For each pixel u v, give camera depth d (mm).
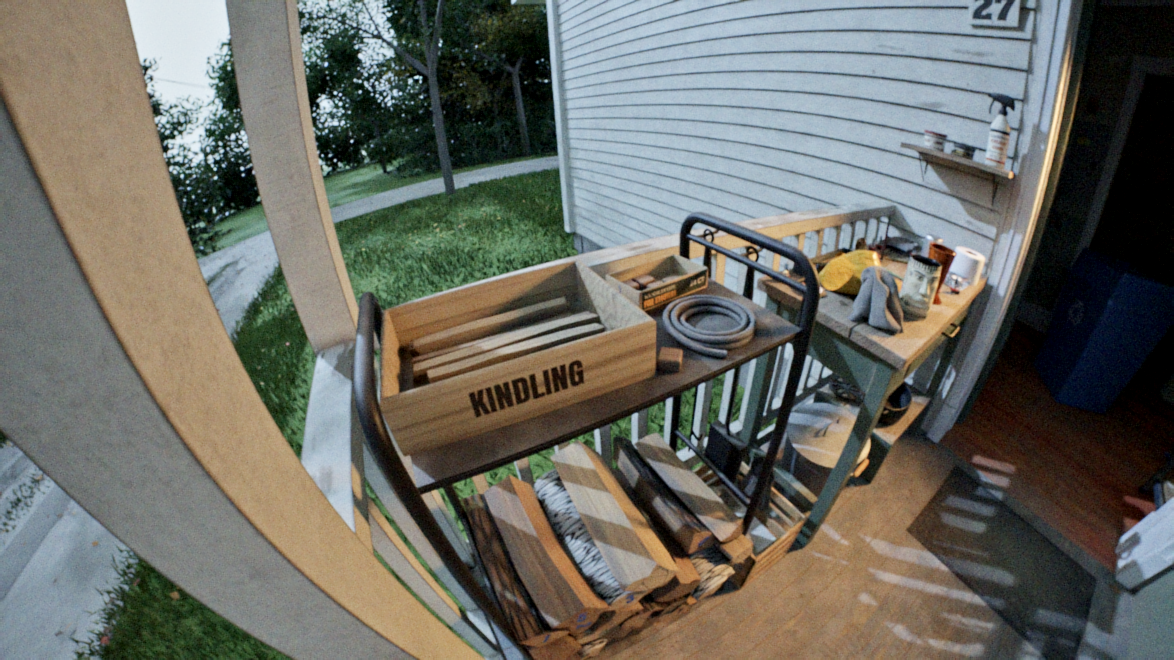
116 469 89
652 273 707
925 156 1091
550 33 3215
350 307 594
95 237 70
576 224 4230
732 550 787
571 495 827
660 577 656
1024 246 887
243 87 342
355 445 418
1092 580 606
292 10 346
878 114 1199
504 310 592
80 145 60
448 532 914
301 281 518
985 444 1266
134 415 90
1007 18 589
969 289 906
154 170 105
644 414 1093
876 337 726
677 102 2247
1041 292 1904
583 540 759
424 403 367
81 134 60
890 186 1287
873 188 1362
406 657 250
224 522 128
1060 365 1347
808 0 1199
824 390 1423
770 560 1018
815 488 1141
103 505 88
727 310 587
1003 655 574
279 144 411
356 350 363
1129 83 893
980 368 1197
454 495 763
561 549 736
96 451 82
